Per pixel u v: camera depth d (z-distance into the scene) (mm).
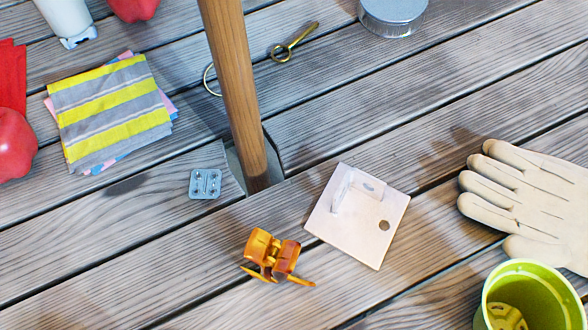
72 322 516
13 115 566
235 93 473
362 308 516
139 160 610
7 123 556
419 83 659
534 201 534
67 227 568
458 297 520
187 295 527
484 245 548
